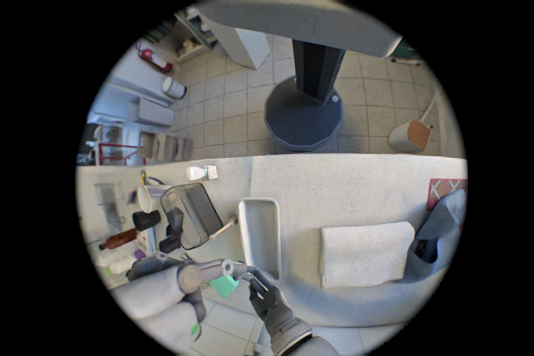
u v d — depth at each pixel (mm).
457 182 181
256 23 165
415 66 718
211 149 1362
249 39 786
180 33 1093
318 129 837
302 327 120
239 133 1257
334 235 246
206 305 410
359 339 249
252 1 119
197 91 1328
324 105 804
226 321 353
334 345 251
